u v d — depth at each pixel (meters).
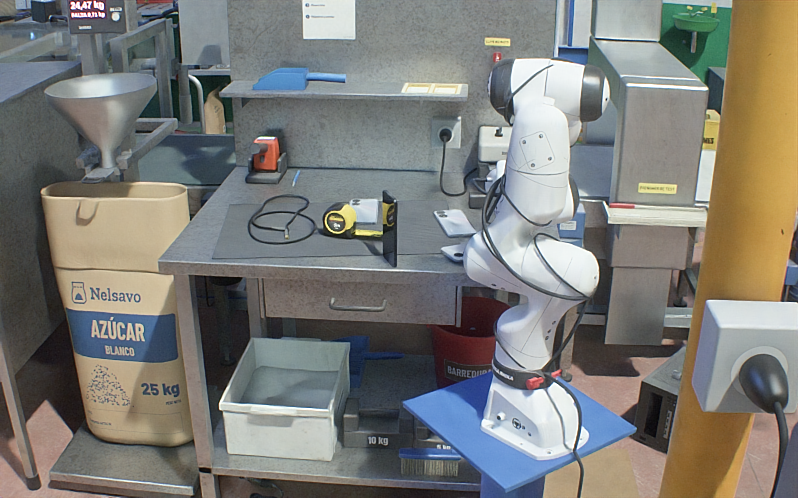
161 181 2.972
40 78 2.478
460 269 1.937
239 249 2.033
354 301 1.998
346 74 2.490
